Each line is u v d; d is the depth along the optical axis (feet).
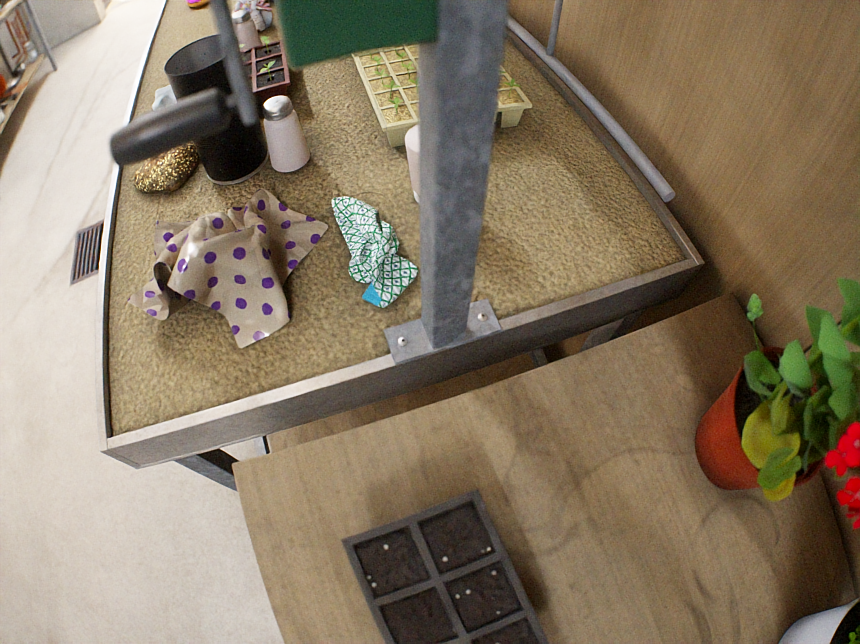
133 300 1.608
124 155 0.680
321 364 1.656
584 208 2.008
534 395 1.564
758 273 1.631
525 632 1.047
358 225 1.838
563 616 1.217
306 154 2.067
